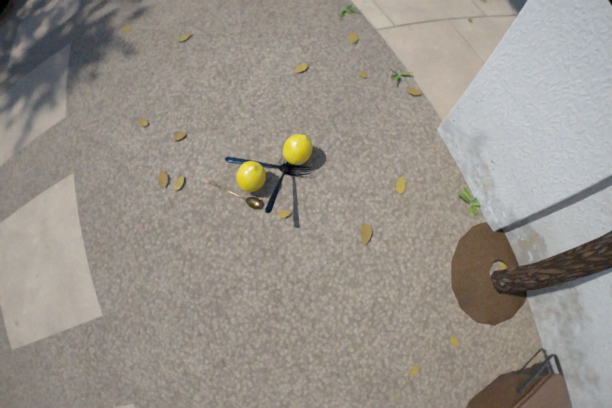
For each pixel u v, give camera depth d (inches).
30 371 22.67
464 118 26.04
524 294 26.82
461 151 28.62
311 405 24.26
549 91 15.63
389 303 26.70
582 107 13.47
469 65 33.86
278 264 27.24
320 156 29.80
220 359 25.00
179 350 24.99
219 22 34.13
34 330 24.01
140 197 28.26
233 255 27.29
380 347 25.72
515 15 38.44
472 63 34.00
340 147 30.11
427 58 33.63
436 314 26.53
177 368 24.55
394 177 29.56
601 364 16.77
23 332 23.76
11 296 24.64
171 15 34.63
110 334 24.86
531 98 17.53
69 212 27.54
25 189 27.98
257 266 27.14
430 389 24.75
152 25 34.17
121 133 29.93
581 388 19.46
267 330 25.82
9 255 25.83
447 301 26.83
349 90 31.82
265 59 32.58
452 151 30.07
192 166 29.18
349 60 32.90
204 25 33.99
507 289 24.30
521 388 18.78
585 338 18.99
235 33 33.61
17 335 23.55
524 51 16.01
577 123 14.41
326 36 33.77
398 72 32.79
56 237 26.79
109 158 29.18
